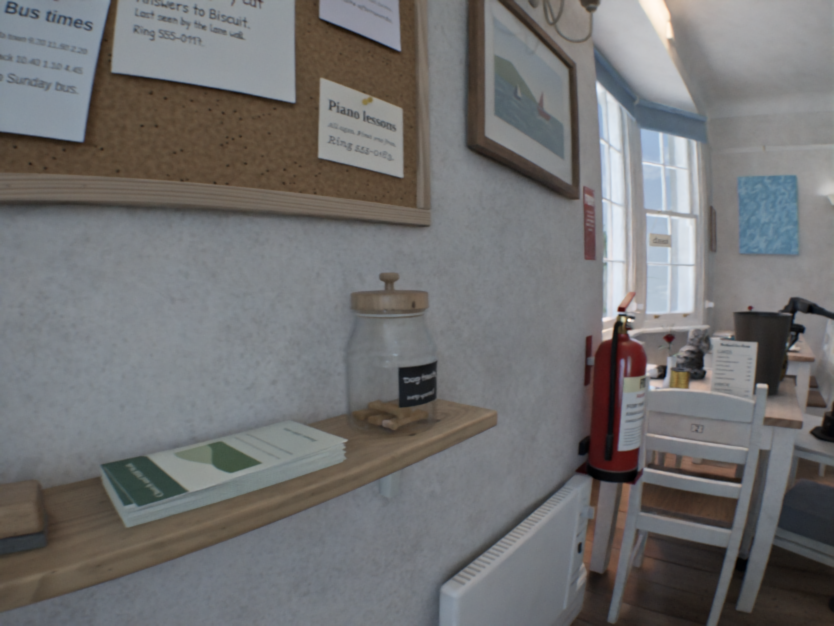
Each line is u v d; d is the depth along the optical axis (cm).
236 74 43.6
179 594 43.2
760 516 123.9
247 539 50.0
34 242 32.4
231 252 47.4
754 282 354.4
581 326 121.1
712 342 212.3
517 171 91.2
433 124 70.8
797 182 318.4
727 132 354.2
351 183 57.7
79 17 30.9
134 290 39.8
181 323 43.6
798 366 216.7
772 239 336.5
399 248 66.8
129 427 39.8
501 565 81.8
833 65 234.6
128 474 34.2
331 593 60.1
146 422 41.1
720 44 249.5
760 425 103.7
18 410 31.8
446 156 73.7
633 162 305.8
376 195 61.1
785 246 329.3
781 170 326.6
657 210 321.0
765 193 335.9
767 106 324.1
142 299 40.4
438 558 78.9
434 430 53.5
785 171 324.3
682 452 119.8
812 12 183.4
